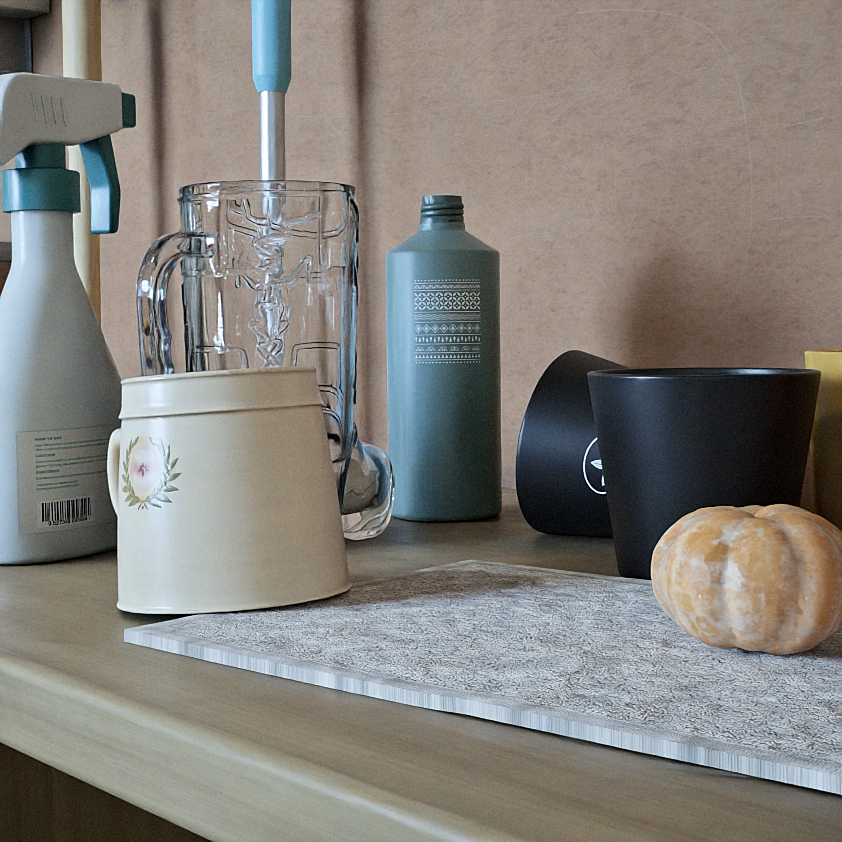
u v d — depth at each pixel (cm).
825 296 74.7
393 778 33.8
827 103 74.0
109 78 127.3
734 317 79.0
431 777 33.8
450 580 57.1
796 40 75.2
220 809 37.4
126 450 52.9
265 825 35.9
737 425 54.1
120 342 128.4
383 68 99.8
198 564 50.8
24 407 63.9
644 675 41.3
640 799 32.1
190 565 50.9
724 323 79.5
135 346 126.5
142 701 41.0
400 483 77.2
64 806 76.8
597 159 85.8
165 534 51.2
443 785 33.2
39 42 136.6
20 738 46.0
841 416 60.6
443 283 75.4
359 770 34.4
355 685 41.5
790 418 55.0
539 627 48.2
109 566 64.0
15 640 49.2
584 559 64.3
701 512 44.6
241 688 42.3
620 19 83.9
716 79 79.1
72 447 65.5
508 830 30.3
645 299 83.6
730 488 54.6
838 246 74.0
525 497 68.8
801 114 75.2
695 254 80.8
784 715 36.9
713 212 79.7
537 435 67.7
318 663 43.5
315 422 53.6
